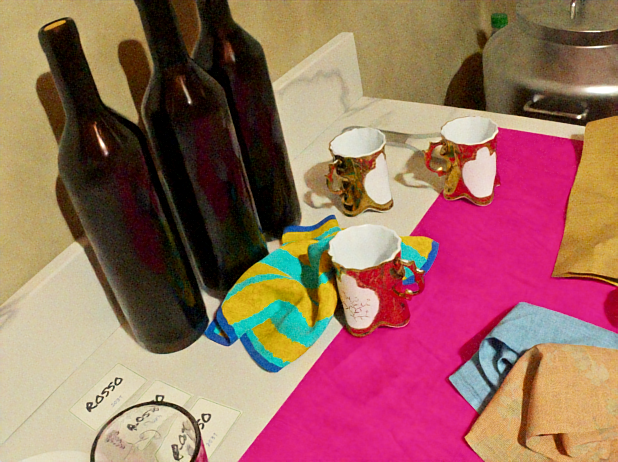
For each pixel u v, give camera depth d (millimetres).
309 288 593
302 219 700
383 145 648
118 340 597
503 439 424
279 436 474
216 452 472
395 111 863
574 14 900
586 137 681
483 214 644
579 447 396
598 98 856
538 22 910
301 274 606
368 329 535
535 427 404
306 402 496
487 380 469
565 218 612
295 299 568
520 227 616
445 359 503
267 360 530
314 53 822
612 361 430
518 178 683
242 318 568
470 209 655
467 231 628
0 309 504
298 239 655
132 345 588
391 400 481
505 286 555
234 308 577
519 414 428
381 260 556
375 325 536
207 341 575
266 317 575
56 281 535
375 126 839
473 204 661
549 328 474
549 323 478
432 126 811
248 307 579
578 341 463
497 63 968
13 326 503
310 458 452
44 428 518
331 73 838
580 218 595
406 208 680
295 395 504
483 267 581
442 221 648
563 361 426
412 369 502
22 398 521
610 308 504
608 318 496
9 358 504
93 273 570
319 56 811
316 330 525
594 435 394
